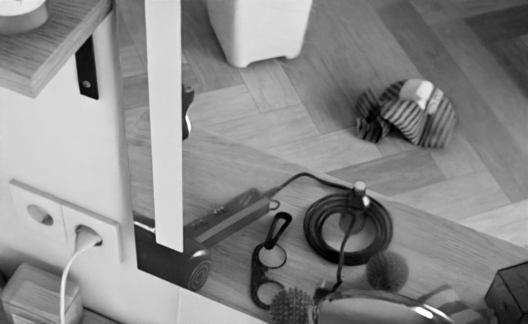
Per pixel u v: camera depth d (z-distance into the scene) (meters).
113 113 0.922
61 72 0.910
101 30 0.839
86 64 0.873
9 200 1.146
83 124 0.958
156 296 1.160
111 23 0.826
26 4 0.720
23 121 1.003
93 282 1.207
